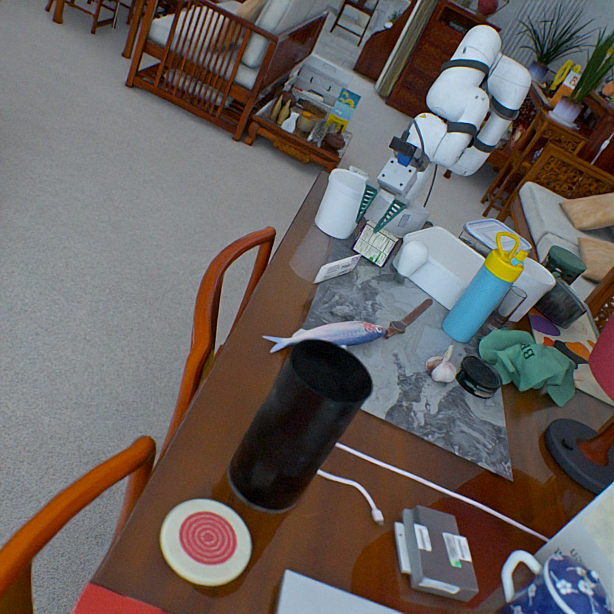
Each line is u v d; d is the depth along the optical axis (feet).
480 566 2.771
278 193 11.714
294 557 2.401
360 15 31.998
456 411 3.595
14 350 6.155
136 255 8.260
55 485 5.222
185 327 7.532
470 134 4.117
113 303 7.320
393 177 4.178
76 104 11.039
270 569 2.317
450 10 20.382
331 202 4.594
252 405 2.954
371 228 4.557
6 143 9.061
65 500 2.200
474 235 5.114
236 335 3.319
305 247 4.440
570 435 3.781
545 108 15.673
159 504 2.331
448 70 4.199
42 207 8.210
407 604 2.452
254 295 3.689
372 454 3.044
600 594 2.335
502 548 2.917
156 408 6.344
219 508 2.366
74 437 5.666
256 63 12.222
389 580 2.505
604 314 9.063
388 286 4.462
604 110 14.750
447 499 3.020
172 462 2.504
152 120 11.887
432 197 15.393
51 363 6.224
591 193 15.776
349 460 2.944
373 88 22.150
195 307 3.446
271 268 4.014
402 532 2.679
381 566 2.542
